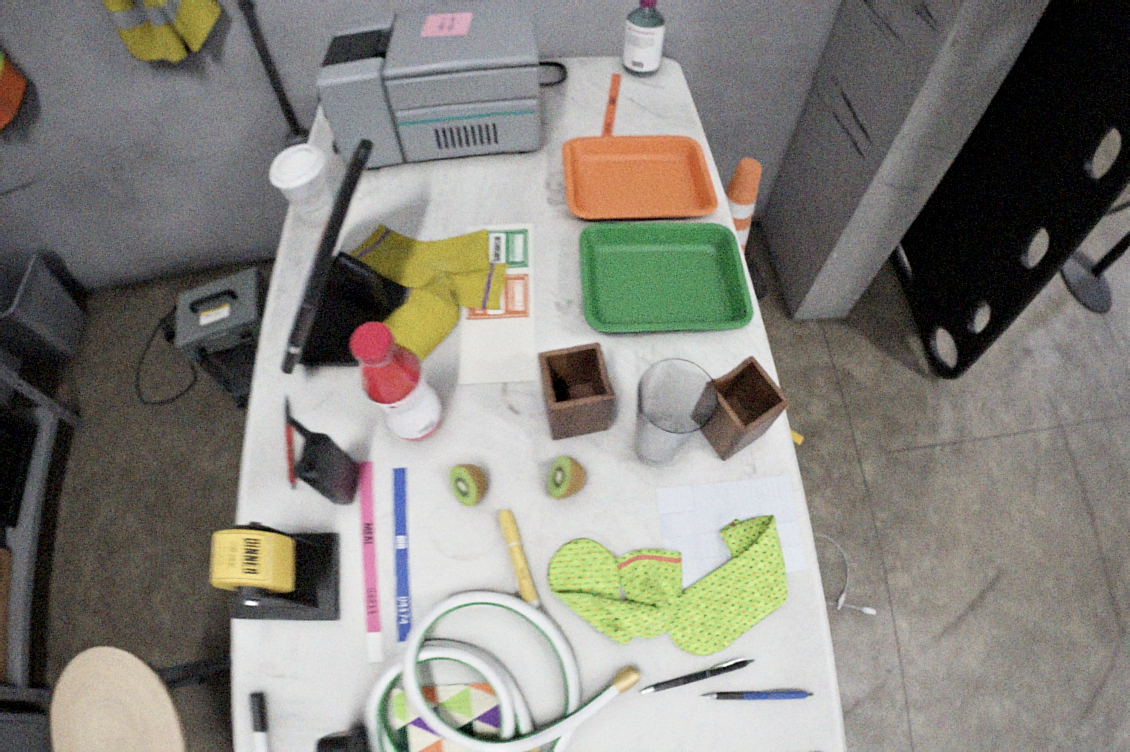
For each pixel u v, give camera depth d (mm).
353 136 861
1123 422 1622
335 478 643
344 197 636
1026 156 1030
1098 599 1358
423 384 654
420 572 674
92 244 1493
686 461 744
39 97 958
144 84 1057
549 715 611
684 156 961
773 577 660
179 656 1238
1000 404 1630
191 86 1111
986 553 1428
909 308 1764
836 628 1348
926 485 1511
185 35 915
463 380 779
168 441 1486
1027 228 1083
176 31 914
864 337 1707
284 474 715
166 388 1557
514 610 633
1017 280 1162
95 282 1662
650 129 1002
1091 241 2001
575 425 716
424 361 790
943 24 805
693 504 720
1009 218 1154
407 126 863
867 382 1641
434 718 570
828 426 1578
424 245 870
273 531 582
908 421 1593
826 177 1379
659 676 633
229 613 1301
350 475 689
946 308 1540
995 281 1256
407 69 765
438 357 794
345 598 655
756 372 695
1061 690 1248
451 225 891
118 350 1607
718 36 1221
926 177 1154
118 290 1710
